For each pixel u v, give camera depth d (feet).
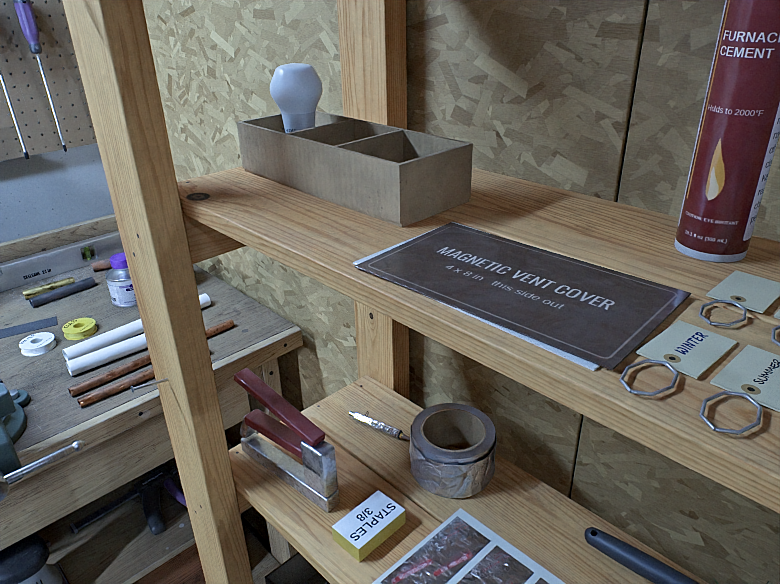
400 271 1.439
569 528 2.309
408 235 1.659
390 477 2.564
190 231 2.121
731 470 0.895
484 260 1.482
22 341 3.632
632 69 1.866
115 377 3.341
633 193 1.998
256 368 3.849
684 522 2.292
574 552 2.213
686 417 0.966
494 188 2.004
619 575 2.126
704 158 1.400
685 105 1.789
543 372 1.098
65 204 4.616
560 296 1.310
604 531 2.293
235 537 2.656
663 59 1.790
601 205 1.837
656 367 1.088
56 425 3.014
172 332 2.113
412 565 2.172
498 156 2.342
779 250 1.521
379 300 1.386
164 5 3.813
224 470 2.483
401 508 2.319
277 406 2.387
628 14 1.819
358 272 1.462
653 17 1.771
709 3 1.657
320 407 2.989
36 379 3.366
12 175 4.309
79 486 3.251
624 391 1.028
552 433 2.633
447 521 2.344
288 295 3.921
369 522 2.264
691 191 1.456
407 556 2.208
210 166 4.099
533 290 1.338
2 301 4.199
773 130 1.324
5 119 4.099
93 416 3.069
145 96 1.787
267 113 3.389
